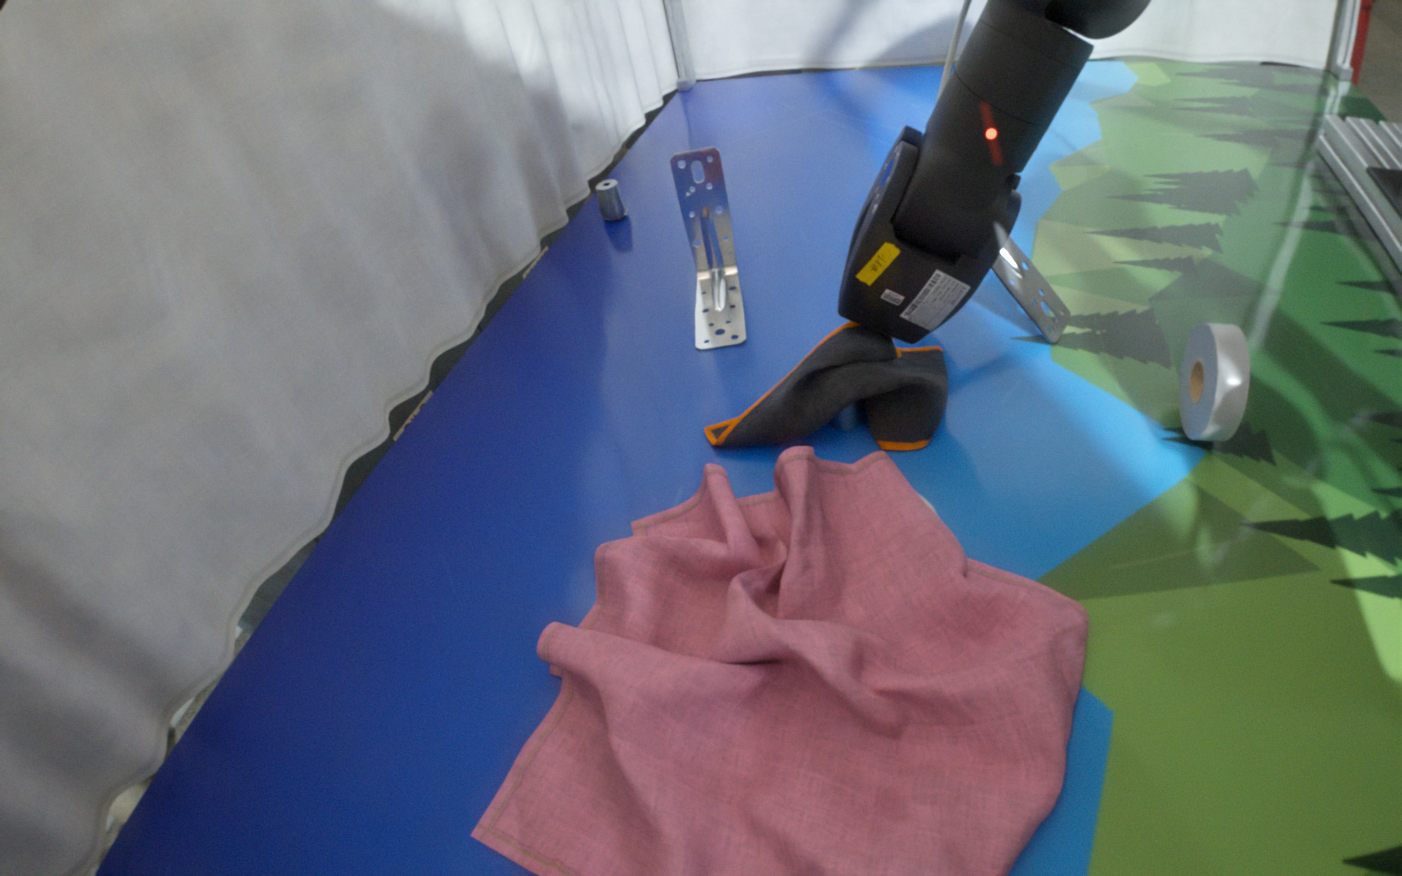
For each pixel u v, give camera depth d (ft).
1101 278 1.954
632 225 2.672
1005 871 0.978
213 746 1.390
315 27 1.625
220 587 1.580
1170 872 0.955
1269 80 2.736
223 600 1.588
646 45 3.350
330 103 1.734
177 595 1.435
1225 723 1.084
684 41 3.533
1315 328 1.668
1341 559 1.233
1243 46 2.875
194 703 4.446
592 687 1.285
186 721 4.353
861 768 1.150
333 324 1.872
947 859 0.996
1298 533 1.291
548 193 2.668
